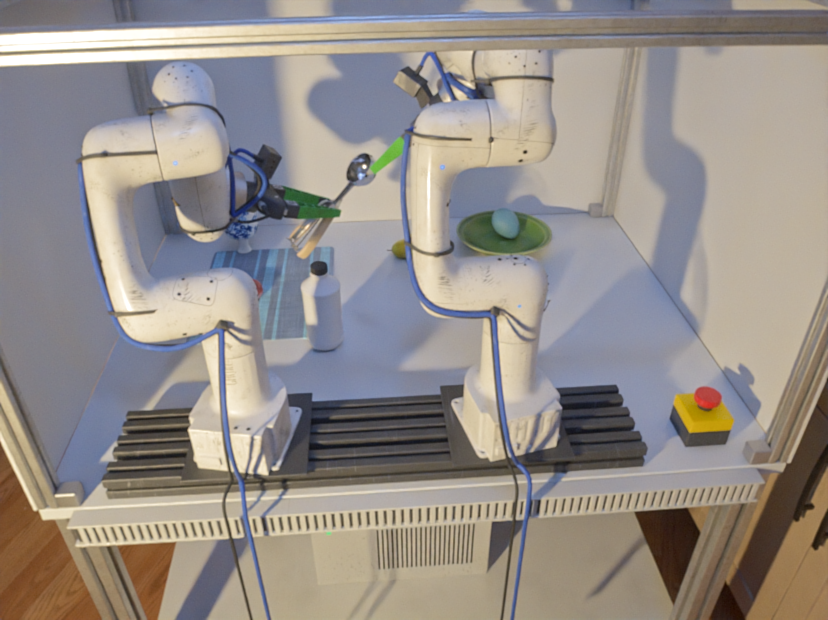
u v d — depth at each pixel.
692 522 1.926
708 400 1.045
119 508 0.985
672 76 1.366
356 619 1.438
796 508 1.298
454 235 1.661
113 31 0.629
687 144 1.319
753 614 1.523
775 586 1.432
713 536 1.169
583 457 1.017
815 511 1.289
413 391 1.189
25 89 0.998
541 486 1.015
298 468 0.981
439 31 0.653
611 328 1.339
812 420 1.285
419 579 1.517
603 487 1.012
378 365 1.249
